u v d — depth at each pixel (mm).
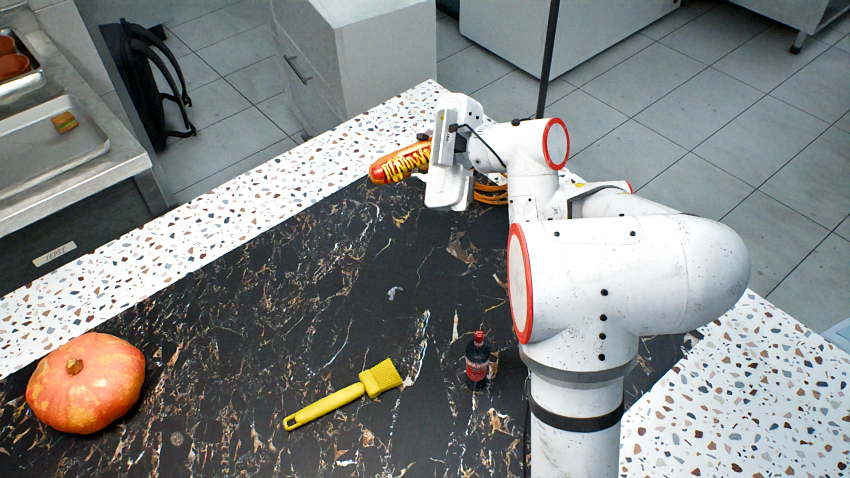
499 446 1043
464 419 1075
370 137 1583
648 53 3106
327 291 1263
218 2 3538
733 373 1124
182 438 1064
